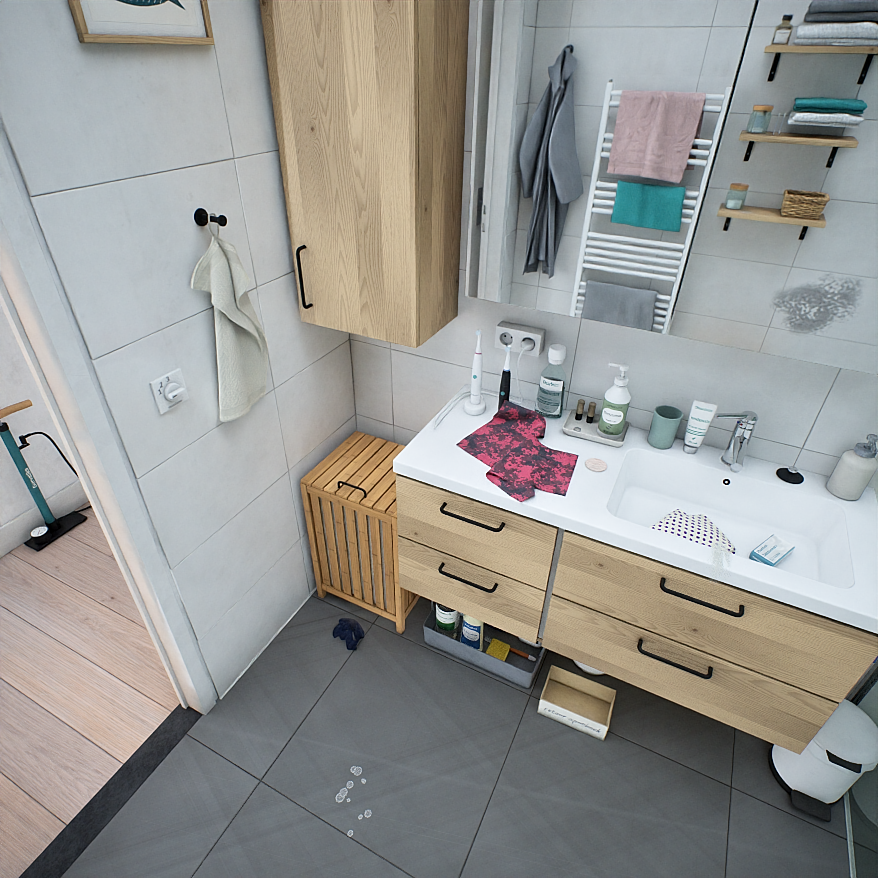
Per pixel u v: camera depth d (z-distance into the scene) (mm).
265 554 1807
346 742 1690
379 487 1785
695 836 1498
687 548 1199
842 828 1517
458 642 1866
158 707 1782
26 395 2223
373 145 1245
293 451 1791
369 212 1335
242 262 1383
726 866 1445
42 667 1892
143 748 1675
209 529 1537
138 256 1131
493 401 1692
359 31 1135
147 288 1168
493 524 1398
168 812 1529
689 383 1455
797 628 1149
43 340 1034
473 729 1727
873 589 1113
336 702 1793
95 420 1144
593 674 1877
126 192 1073
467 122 1377
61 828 1504
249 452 1600
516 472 1392
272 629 1967
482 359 1707
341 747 1678
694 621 1263
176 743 1681
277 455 1722
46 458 2365
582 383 1594
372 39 1132
